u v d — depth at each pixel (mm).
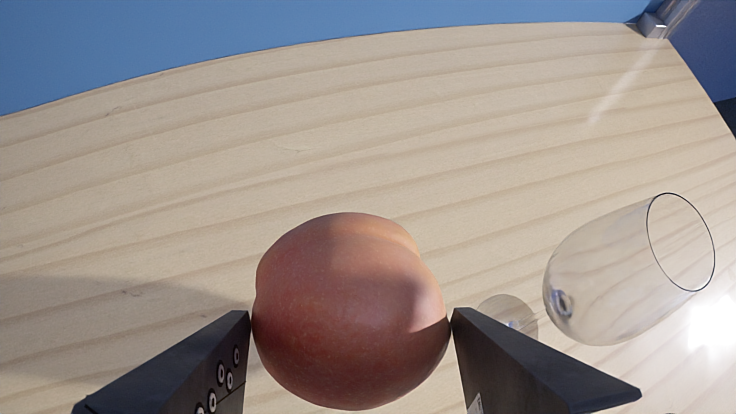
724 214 541
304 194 420
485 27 587
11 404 275
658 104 609
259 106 453
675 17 653
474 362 143
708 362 425
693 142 593
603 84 593
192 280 361
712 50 1277
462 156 477
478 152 484
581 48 620
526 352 113
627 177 520
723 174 581
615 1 627
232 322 146
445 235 431
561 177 494
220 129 432
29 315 308
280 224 401
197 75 456
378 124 473
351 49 515
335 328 142
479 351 138
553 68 580
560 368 99
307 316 144
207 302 356
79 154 386
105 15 349
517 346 119
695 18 1019
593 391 82
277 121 450
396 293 149
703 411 395
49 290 323
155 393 81
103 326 324
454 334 171
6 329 298
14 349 293
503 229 447
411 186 447
